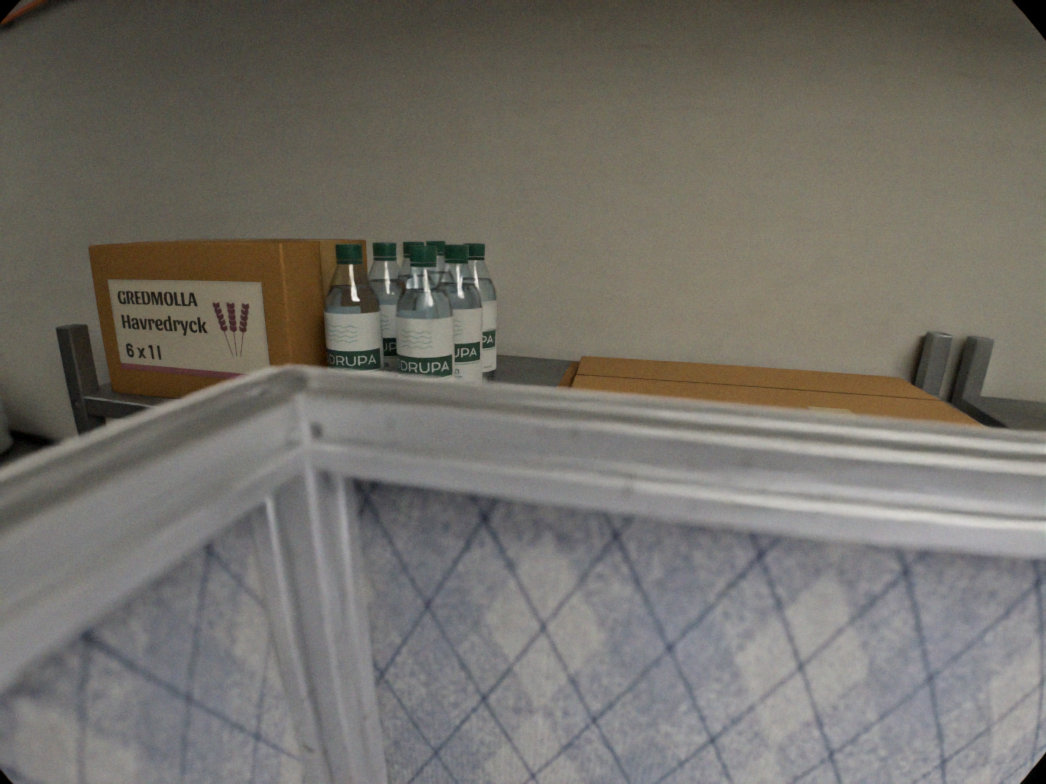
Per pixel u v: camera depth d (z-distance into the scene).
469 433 0.229
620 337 0.946
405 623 0.323
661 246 0.884
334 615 0.290
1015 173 0.716
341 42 0.905
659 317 0.919
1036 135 0.689
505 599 0.300
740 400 0.681
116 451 0.180
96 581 0.149
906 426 0.220
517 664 0.313
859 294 0.830
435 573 0.306
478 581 0.300
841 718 0.273
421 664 0.331
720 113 0.802
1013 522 0.187
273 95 0.964
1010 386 0.807
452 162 0.925
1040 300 0.758
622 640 0.290
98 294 0.671
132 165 1.085
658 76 0.807
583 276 0.930
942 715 0.259
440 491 0.288
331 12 0.892
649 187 0.861
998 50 0.666
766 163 0.808
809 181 0.800
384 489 0.297
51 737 0.166
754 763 0.296
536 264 0.943
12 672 0.121
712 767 0.304
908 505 0.202
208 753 0.250
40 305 1.278
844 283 0.831
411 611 0.319
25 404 1.408
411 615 0.320
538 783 0.342
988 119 0.704
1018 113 0.687
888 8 0.694
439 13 0.853
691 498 0.214
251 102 0.978
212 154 1.031
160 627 0.221
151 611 0.216
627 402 0.243
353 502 0.299
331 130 0.959
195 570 0.240
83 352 0.689
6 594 0.129
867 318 0.837
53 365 1.327
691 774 0.310
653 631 0.283
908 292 0.810
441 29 0.860
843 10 0.712
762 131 0.795
